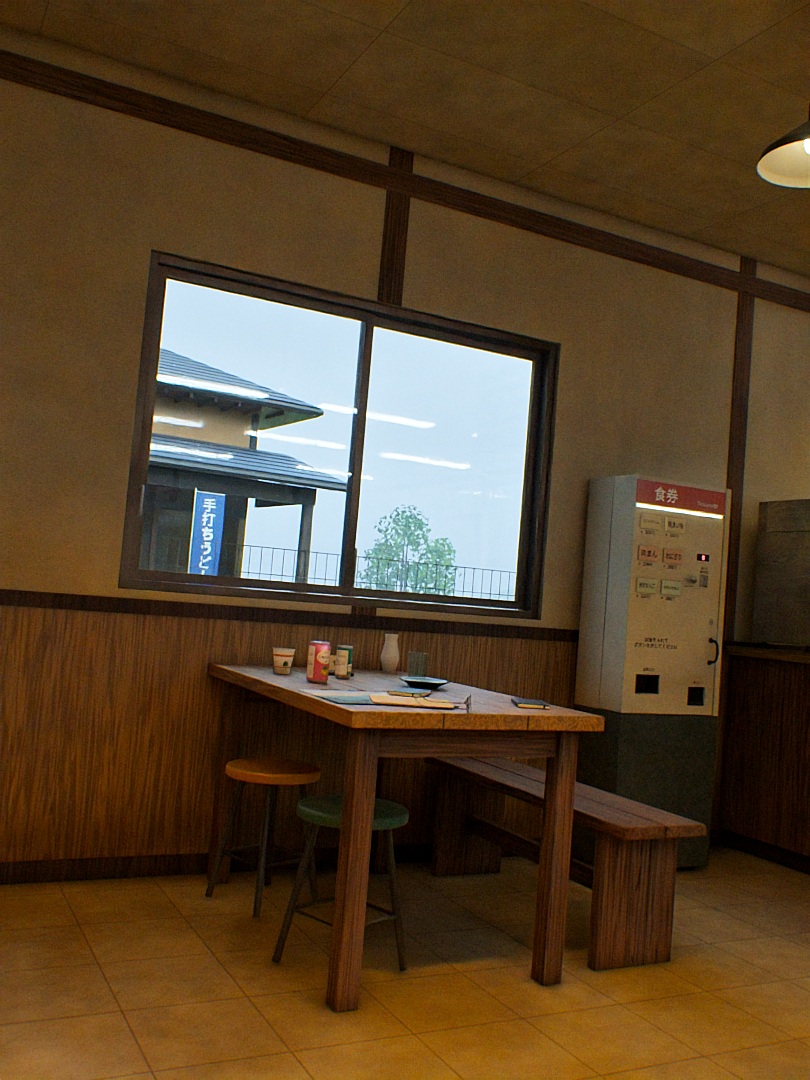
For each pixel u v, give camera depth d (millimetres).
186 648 3378
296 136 3590
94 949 2621
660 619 3891
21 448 3146
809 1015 2567
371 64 3193
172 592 3359
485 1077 2087
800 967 2928
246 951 2696
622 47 2983
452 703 2685
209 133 3437
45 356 3183
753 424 4612
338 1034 2235
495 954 2829
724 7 2748
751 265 4617
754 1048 2338
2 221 3130
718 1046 2334
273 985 2480
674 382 4395
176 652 3362
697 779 3966
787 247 4439
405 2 2846
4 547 3118
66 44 3221
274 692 2800
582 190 4017
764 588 4411
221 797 3293
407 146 3753
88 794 3223
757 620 4428
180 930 2816
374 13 2912
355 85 3334
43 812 3159
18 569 3136
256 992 2428
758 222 4191
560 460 4105
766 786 4254
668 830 2767
